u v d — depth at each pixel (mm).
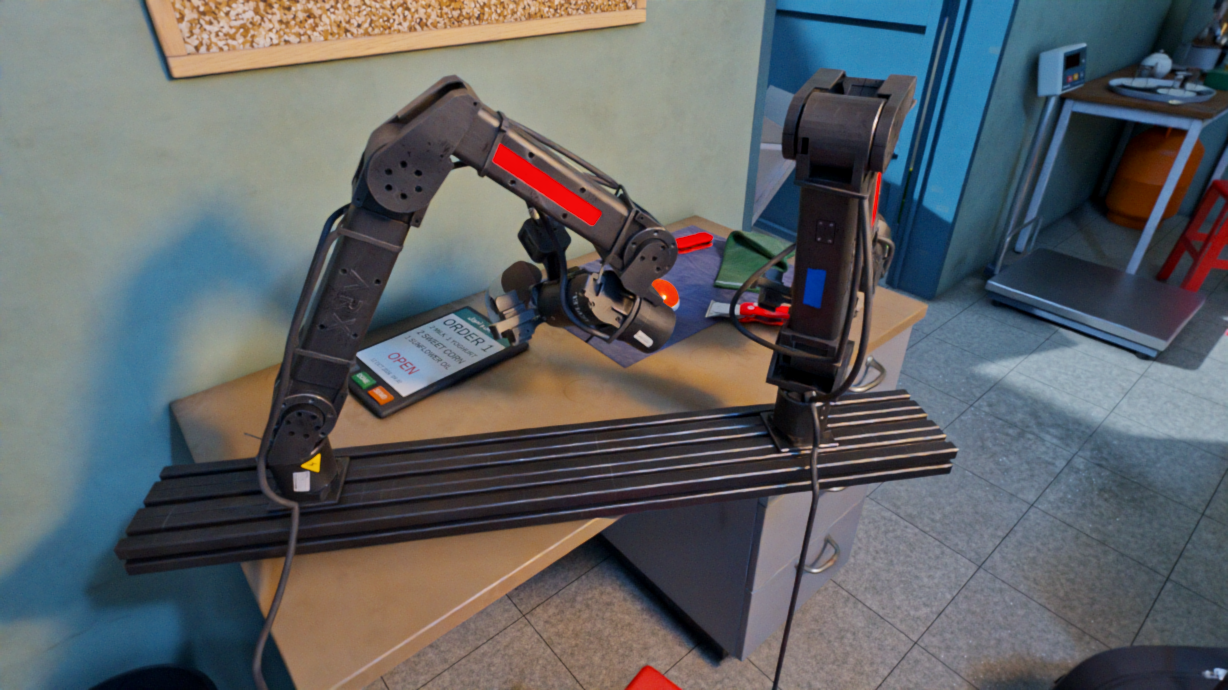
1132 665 1029
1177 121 2454
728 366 975
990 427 2001
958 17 2221
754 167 1563
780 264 1238
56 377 816
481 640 1415
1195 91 2573
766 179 2355
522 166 589
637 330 709
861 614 1463
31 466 837
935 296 2691
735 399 907
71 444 856
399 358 974
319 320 599
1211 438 1953
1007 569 1562
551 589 1523
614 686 1328
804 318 690
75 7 694
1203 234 2681
